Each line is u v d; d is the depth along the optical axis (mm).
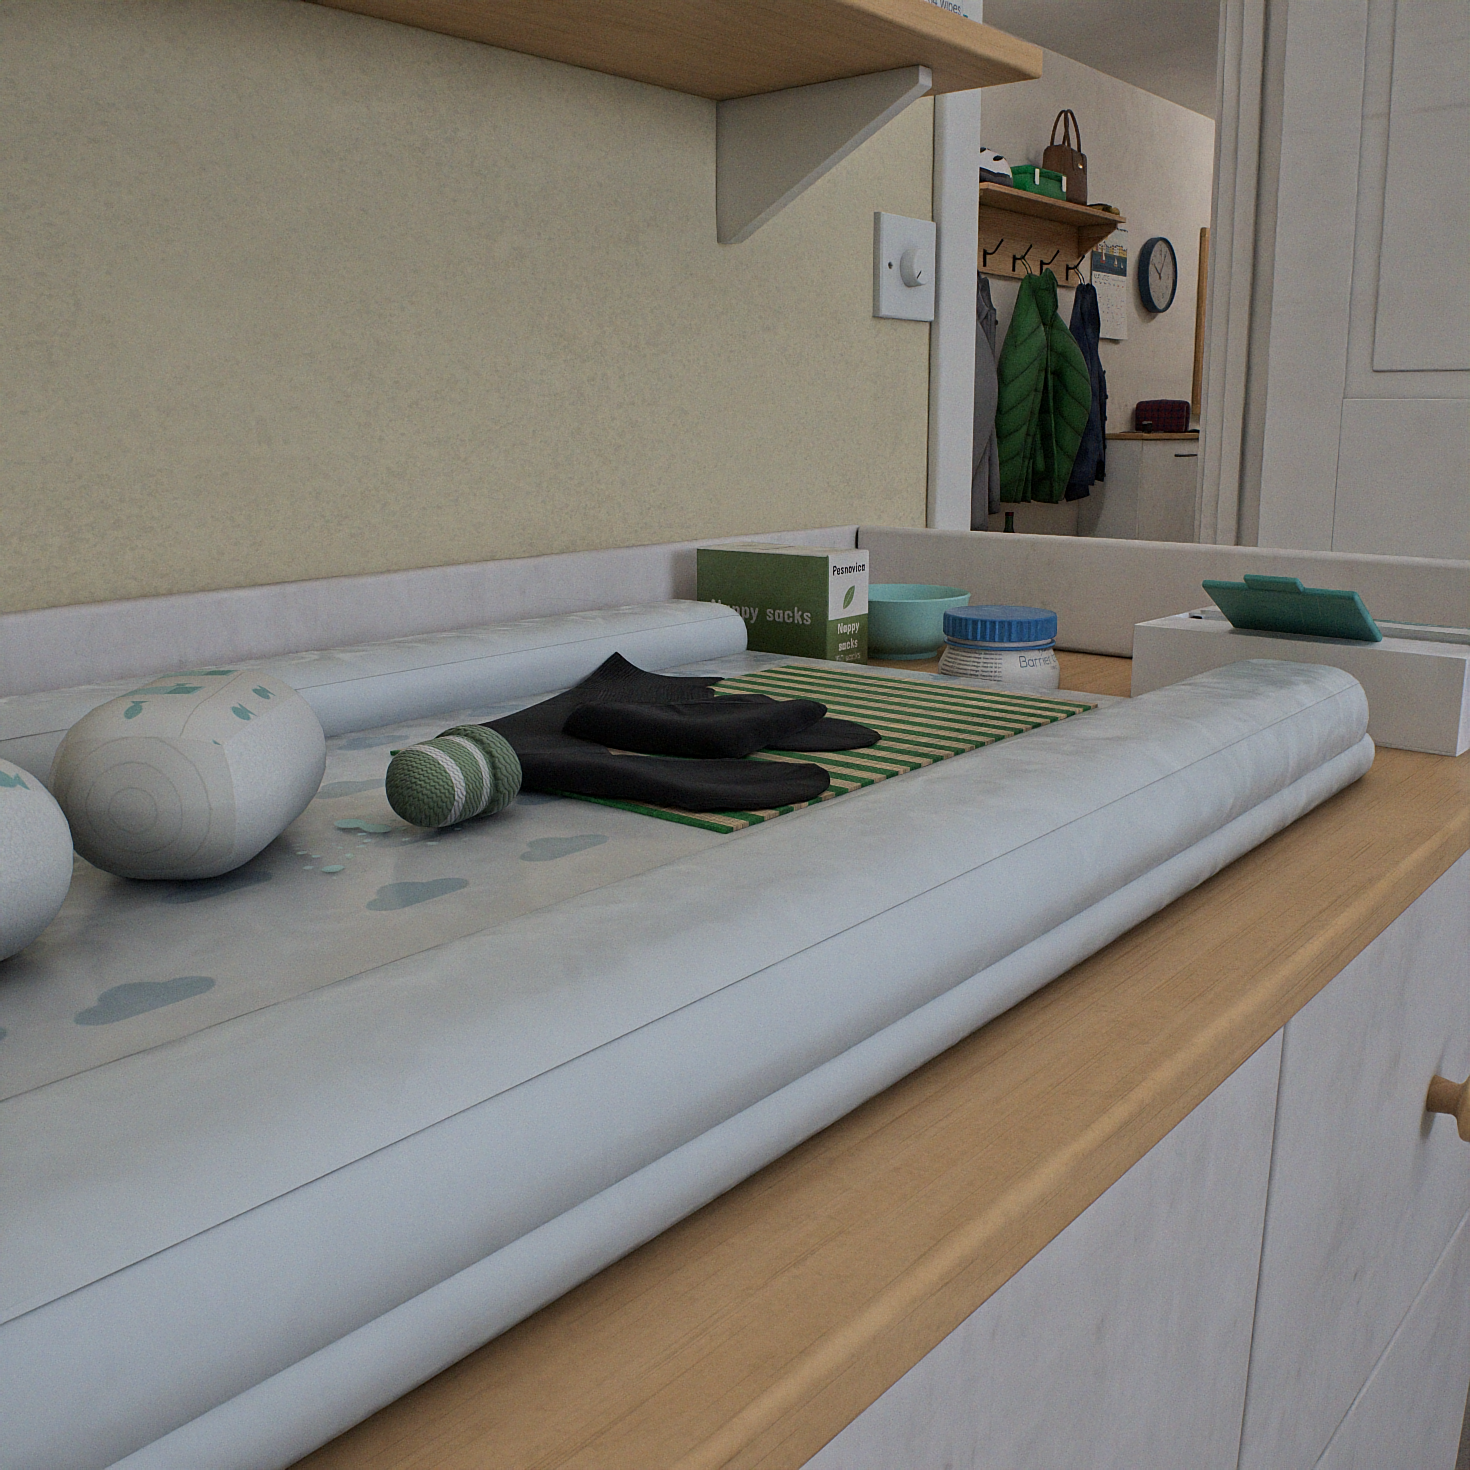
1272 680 627
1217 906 504
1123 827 453
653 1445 238
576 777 545
